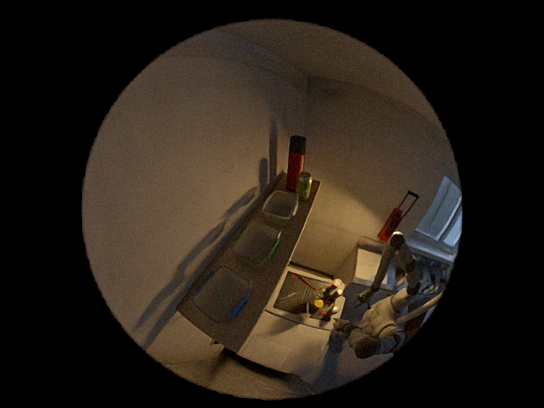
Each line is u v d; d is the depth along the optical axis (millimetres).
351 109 754
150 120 147
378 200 1061
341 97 730
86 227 71
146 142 160
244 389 210
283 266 437
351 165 1018
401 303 493
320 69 481
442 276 762
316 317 900
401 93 323
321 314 905
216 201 398
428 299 756
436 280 781
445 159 455
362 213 1213
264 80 375
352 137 884
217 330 274
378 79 321
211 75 204
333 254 1711
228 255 461
